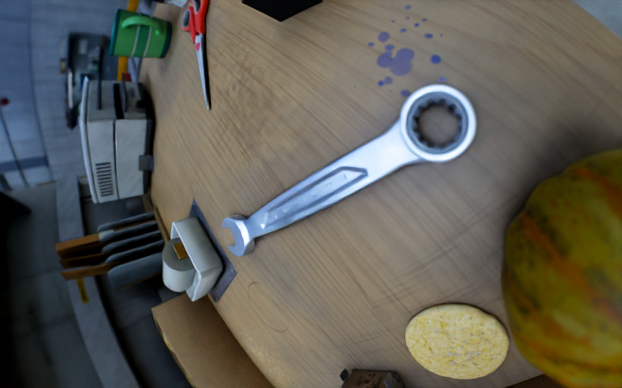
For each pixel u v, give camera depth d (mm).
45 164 2292
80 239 335
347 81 132
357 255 148
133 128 365
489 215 93
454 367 100
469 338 95
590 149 55
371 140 118
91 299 340
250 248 218
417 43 101
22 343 177
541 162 73
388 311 138
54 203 434
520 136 78
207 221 291
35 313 237
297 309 200
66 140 2451
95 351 269
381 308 142
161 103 365
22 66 1255
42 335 221
